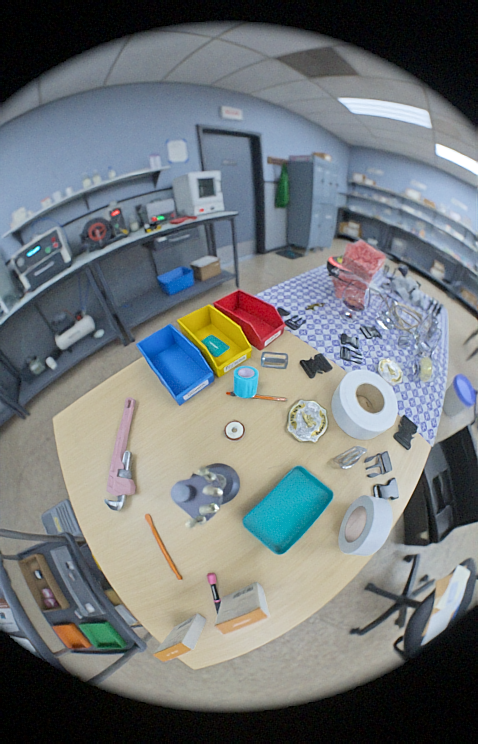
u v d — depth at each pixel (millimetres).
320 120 1216
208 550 245
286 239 3040
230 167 1715
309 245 2733
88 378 1531
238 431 384
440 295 2206
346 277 605
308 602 150
